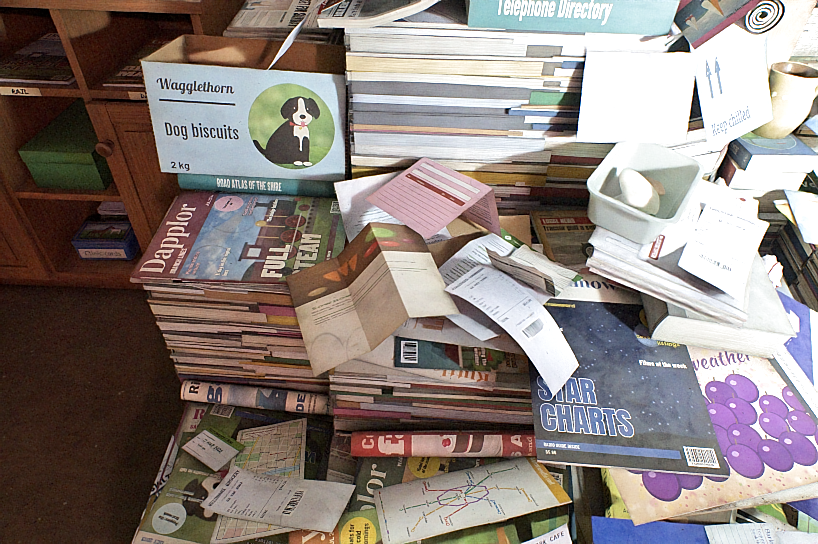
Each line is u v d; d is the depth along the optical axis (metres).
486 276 0.704
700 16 0.705
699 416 0.639
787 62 0.873
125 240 1.451
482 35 0.728
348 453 0.793
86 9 0.995
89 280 1.514
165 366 1.331
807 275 0.882
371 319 0.671
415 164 0.825
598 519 0.652
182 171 0.869
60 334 1.400
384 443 0.737
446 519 0.647
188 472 0.813
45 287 1.528
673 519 0.702
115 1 0.984
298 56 0.976
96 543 1.018
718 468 0.598
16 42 1.274
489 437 0.739
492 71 0.760
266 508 0.707
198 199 0.877
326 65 0.987
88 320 1.439
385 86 0.783
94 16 1.120
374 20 0.687
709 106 0.754
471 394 0.728
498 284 0.692
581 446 0.609
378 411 0.758
